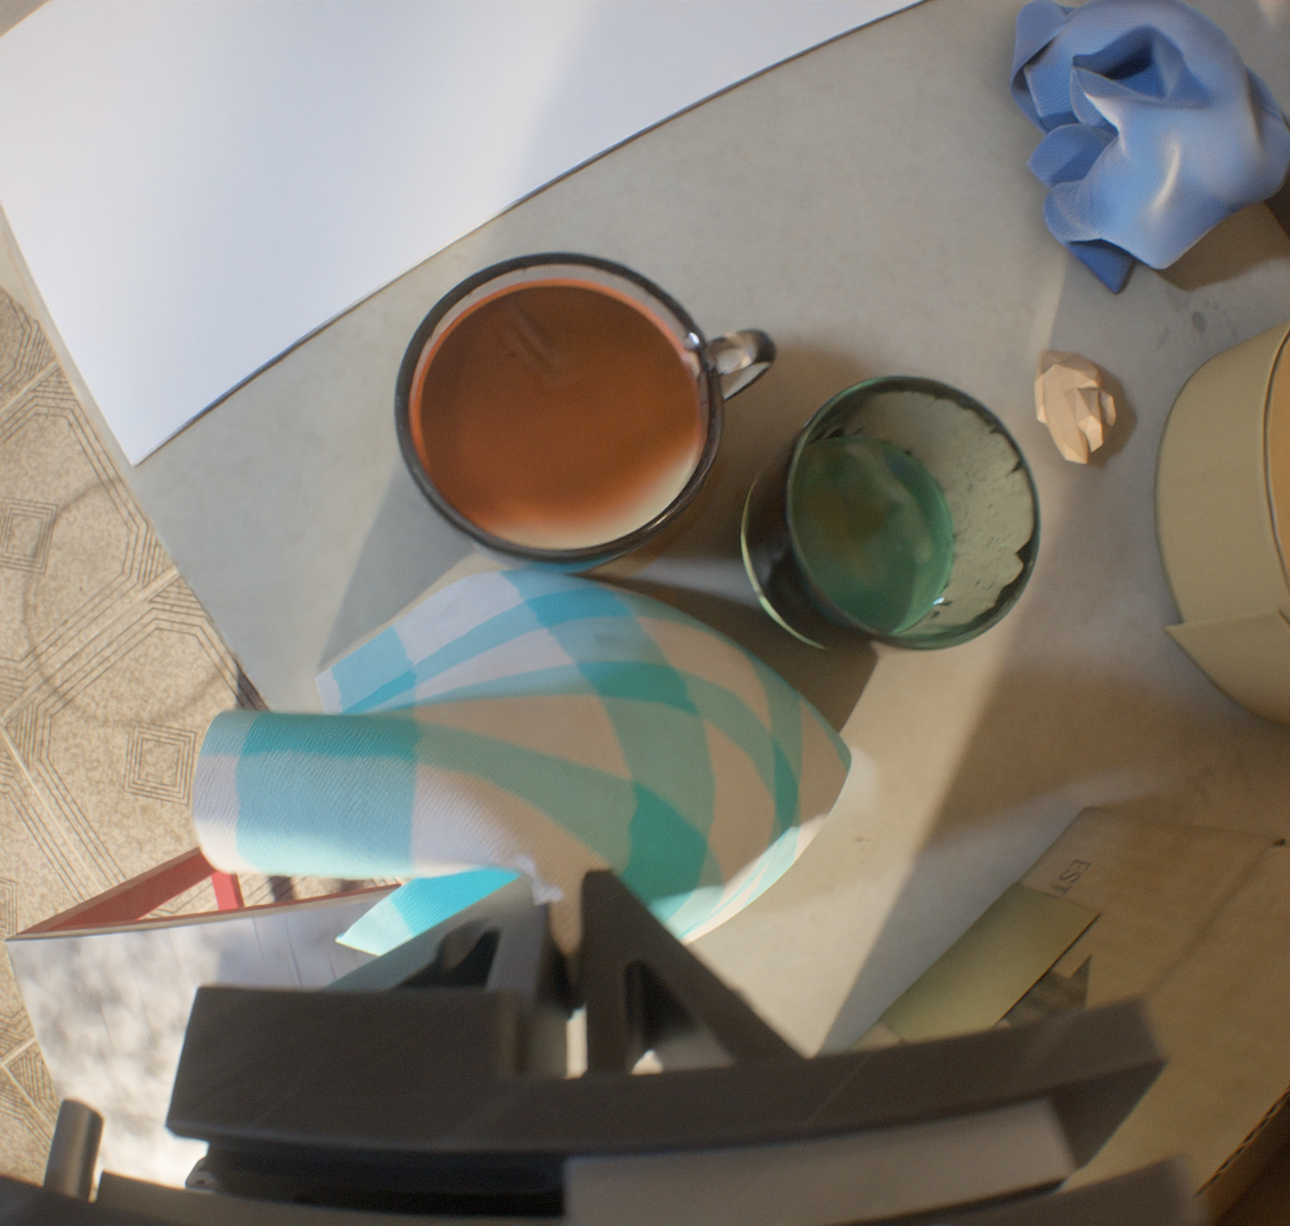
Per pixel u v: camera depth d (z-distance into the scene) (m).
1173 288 0.372
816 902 0.321
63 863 0.946
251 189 0.312
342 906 0.477
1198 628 0.333
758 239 0.343
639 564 0.323
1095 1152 0.079
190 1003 0.456
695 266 0.338
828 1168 0.065
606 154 0.337
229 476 0.305
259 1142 0.065
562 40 0.337
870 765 0.329
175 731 0.987
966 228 0.357
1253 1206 0.318
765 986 0.315
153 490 0.300
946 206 0.357
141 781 0.974
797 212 0.346
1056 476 0.352
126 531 0.999
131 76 0.308
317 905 0.476
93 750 0.967
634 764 0.169
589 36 0.339
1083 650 0.346
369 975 0.094
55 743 0.960
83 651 0.977
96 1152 0.066
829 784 0.301
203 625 1.004
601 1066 0.097
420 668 0.270
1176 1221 0.054
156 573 1.000
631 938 0.114
